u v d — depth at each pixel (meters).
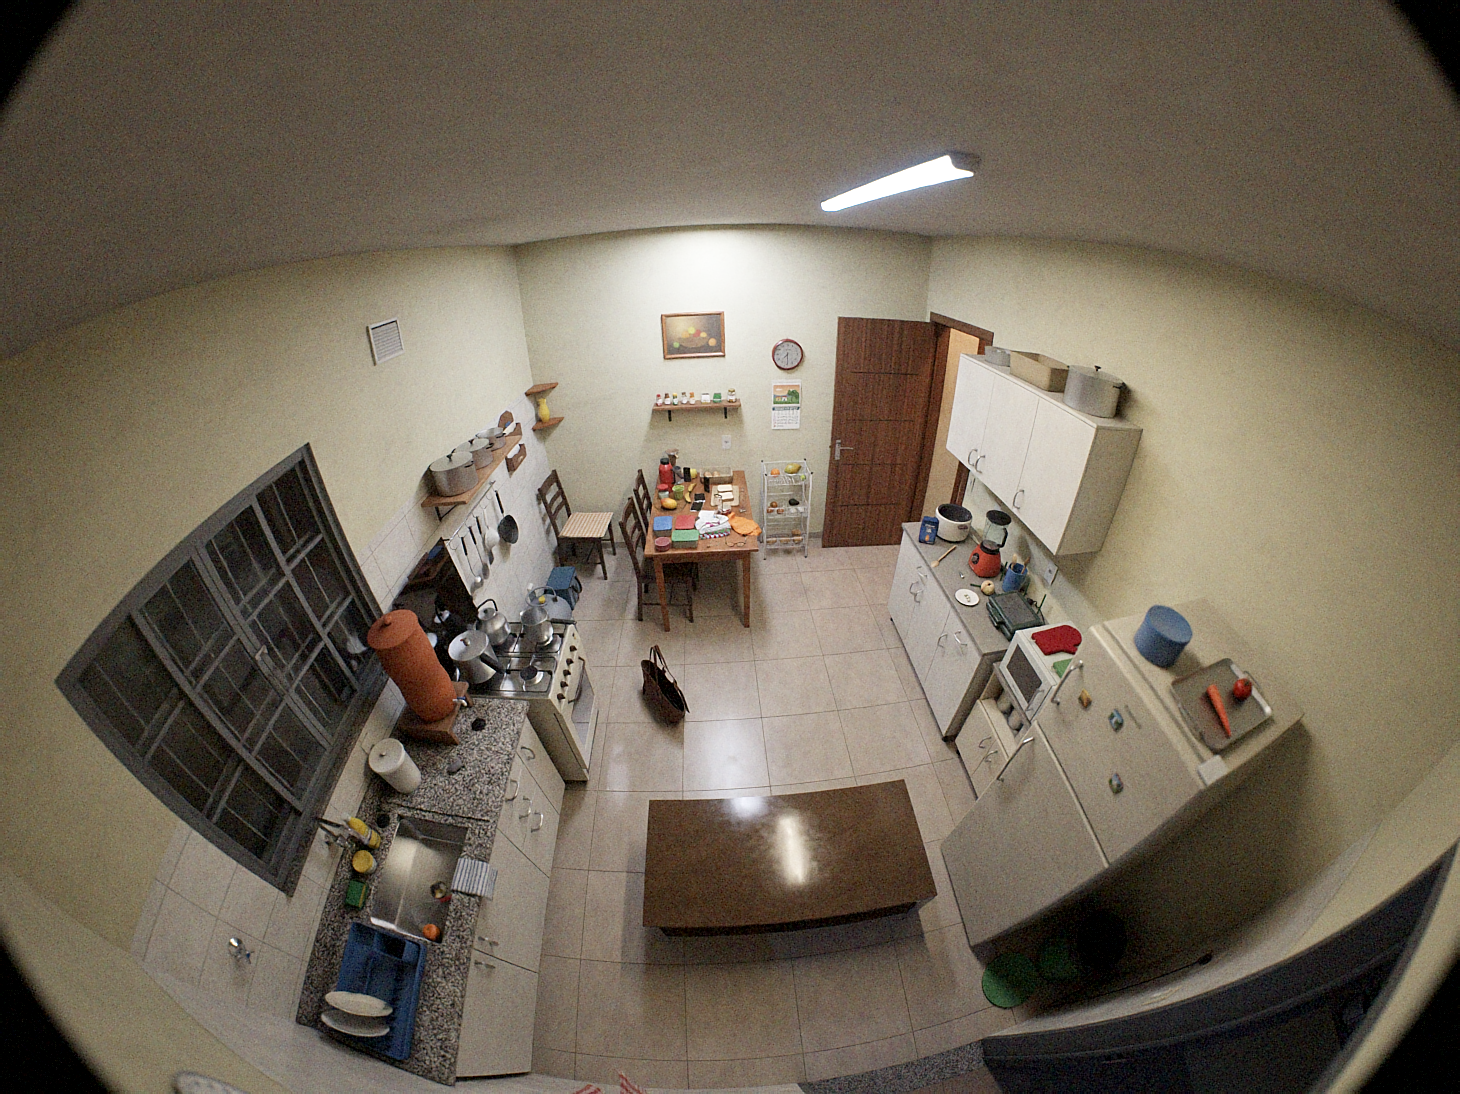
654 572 3.390
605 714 2.837
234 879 0.567
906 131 0.646
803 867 1.629
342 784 1.189
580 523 3.982
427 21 0.193
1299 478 0.762
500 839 1.433
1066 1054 0.597
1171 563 1.375
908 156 0.830
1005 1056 0.859
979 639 2.160
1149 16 0.121
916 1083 0.942
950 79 0.387
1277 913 0.405
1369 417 0.462
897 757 2.505
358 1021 0.578
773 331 3.506
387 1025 0.612
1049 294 1.965
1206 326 1.062
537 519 3.661
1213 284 0.975
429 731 1.570
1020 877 1.257
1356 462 0.531
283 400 1.088
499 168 0.779
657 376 3.641
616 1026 1.256
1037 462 1.902
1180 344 1.211
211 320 0.721
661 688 3.025
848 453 3.892
